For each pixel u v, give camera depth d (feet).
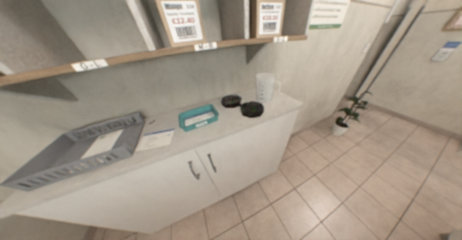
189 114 1.860
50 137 1.526
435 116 4.472
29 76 0.687
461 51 3.552
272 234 2.608
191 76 1.946
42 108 1.326
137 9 0.754
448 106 4.114
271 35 1.524
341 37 2.902
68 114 1.481
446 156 3.618
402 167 3.511
